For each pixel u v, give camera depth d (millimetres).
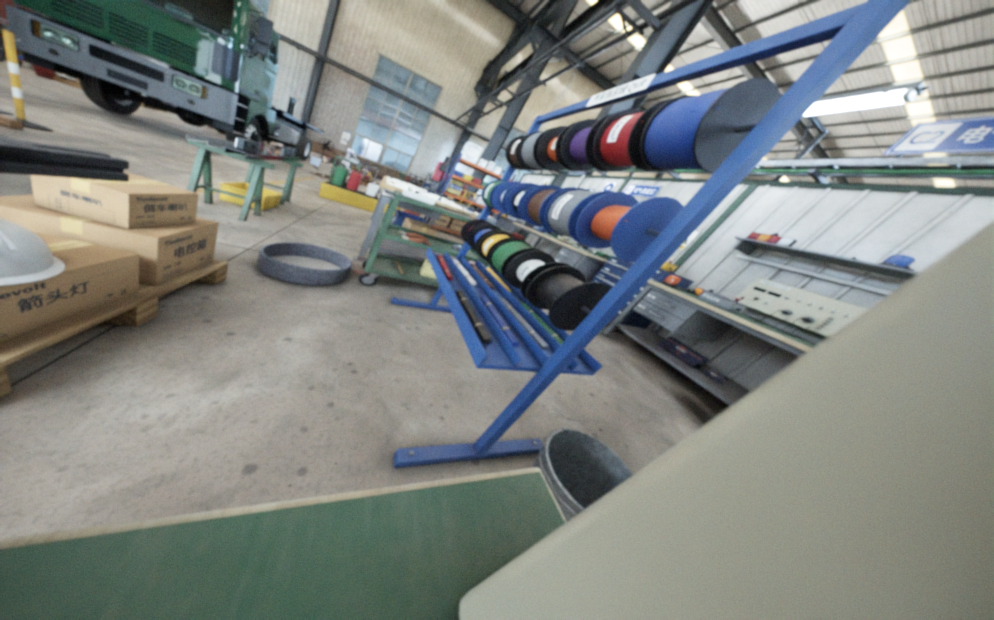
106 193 864
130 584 67
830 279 2118
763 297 2287
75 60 4081
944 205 1833
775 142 516
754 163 531
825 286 2165
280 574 76
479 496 116
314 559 82
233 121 5088
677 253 3230
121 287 890
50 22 3840
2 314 634
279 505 92
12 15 3749
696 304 2184
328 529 89
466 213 2177
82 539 70
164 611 65
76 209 878
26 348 664
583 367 913
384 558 87
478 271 1580
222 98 4752
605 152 828
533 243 5993
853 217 2160
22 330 685
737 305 2031
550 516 119
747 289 2395
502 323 974
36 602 60
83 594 63
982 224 1698
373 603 77
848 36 451
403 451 842
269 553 79
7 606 59
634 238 666
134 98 5170
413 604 80
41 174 248
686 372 2131
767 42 563
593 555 54
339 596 76
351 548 87
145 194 917
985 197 1719
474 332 800
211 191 2335
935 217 1846
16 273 630
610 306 668
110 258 826
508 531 107
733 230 2832
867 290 1986
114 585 66
